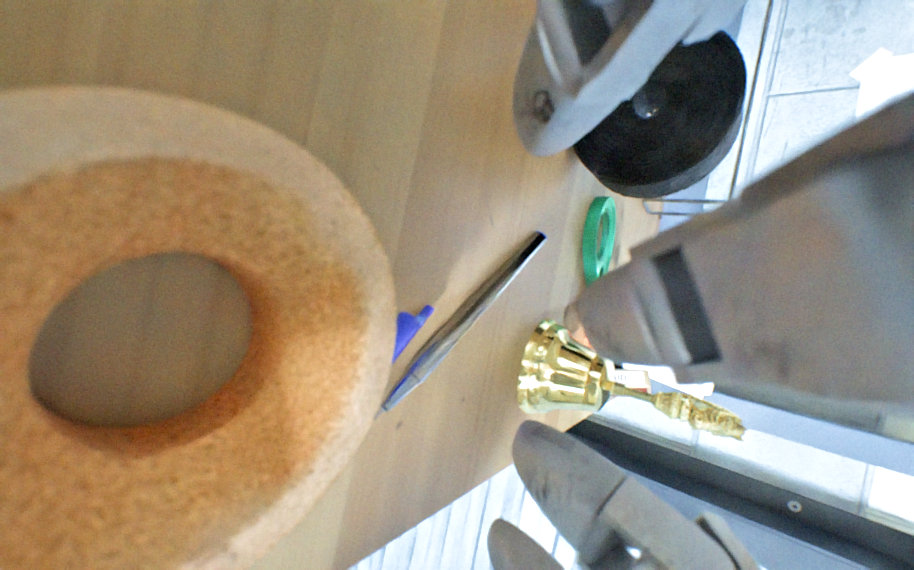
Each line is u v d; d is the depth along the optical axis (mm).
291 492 83
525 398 256
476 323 195
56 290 56
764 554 498
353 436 96
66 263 55
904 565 470
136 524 65
